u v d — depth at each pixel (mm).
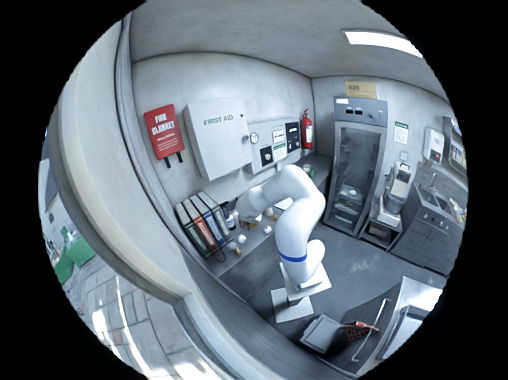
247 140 819
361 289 801
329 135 1638
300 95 1293
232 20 242
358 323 238
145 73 347
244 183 1113
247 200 383
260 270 942
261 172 1217
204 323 113
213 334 98
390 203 898
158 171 625
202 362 362
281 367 65
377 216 1079
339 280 1016
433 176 411
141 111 442
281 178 307
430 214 393
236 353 71
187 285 164
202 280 276
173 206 745
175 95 537
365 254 1142
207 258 701
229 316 202
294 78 1133
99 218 60
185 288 150
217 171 742
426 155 458
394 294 225
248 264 783
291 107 1241
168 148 598
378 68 442
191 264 296
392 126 827
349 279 973
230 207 1067
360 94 773
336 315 684
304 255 243
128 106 246
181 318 109
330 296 898
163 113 510
